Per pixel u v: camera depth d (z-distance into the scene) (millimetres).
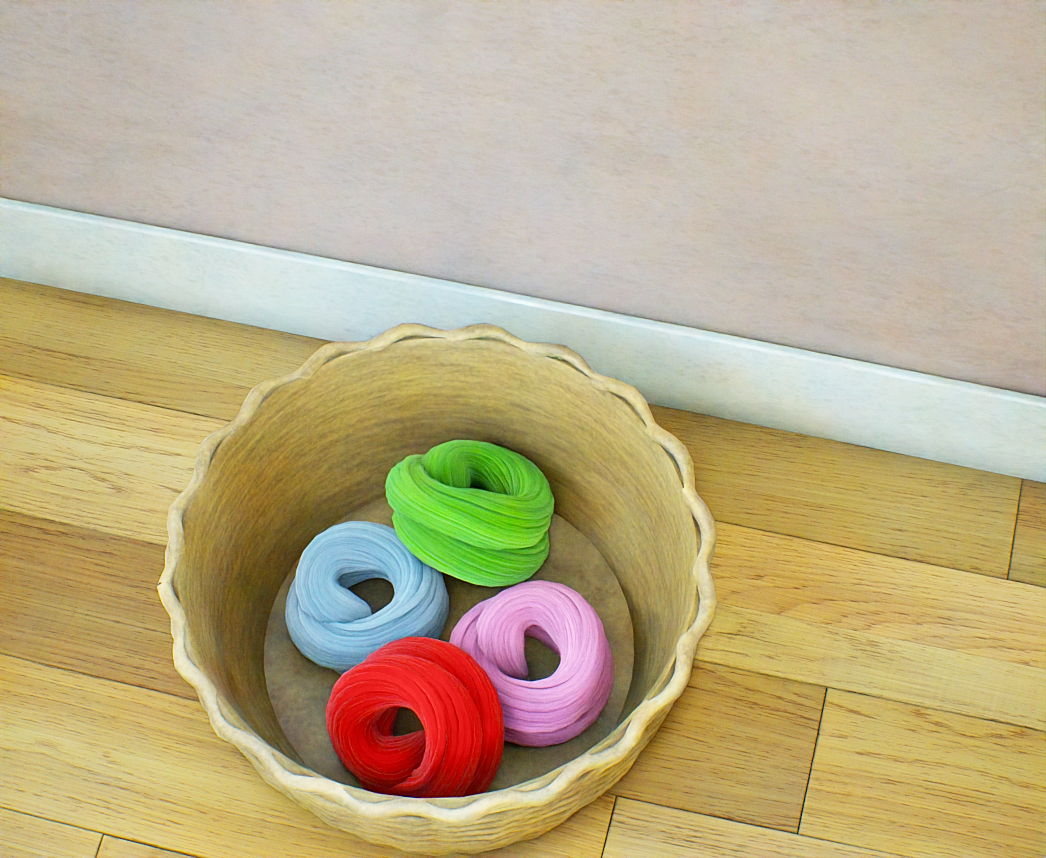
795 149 1499
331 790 1458
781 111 1466
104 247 1823
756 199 1560
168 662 1722
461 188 1639
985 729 1675
